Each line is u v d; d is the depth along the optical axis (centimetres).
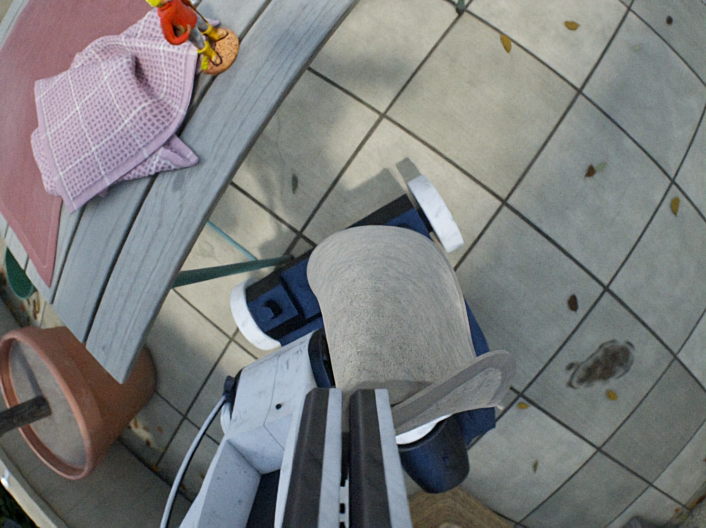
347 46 94.0
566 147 89.5
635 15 80.3
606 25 82.5
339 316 13.1
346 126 96.8
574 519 101.3
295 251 102.7
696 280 87.2
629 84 84.1
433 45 91.1
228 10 26.1
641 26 80.5
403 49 92.1
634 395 93.9
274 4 25.6
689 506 93.4
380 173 97.0
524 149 91.1
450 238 79.0
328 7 25.1
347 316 12.5
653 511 96.7
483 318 97.8
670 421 92.7
